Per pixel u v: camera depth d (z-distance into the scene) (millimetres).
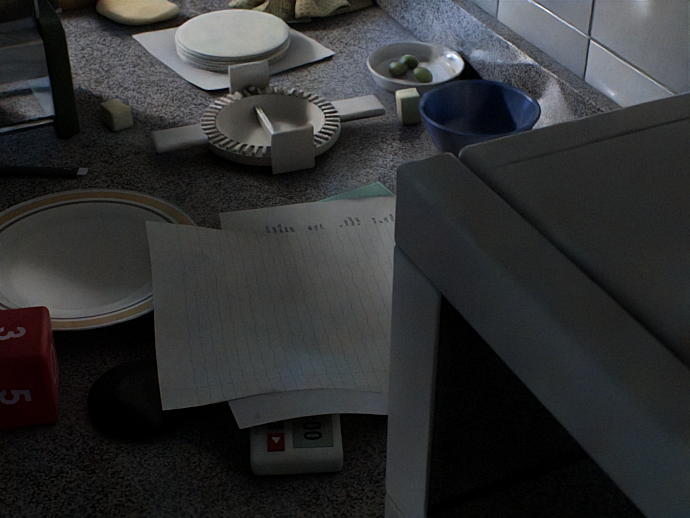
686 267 463
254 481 768
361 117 1135
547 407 460
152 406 809
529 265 467
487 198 507
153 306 880
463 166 529
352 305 909
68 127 1115
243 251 958
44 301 910
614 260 467
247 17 1314
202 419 815
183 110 1178
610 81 1048
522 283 458
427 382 559
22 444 794
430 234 516
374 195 1042
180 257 925
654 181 516
